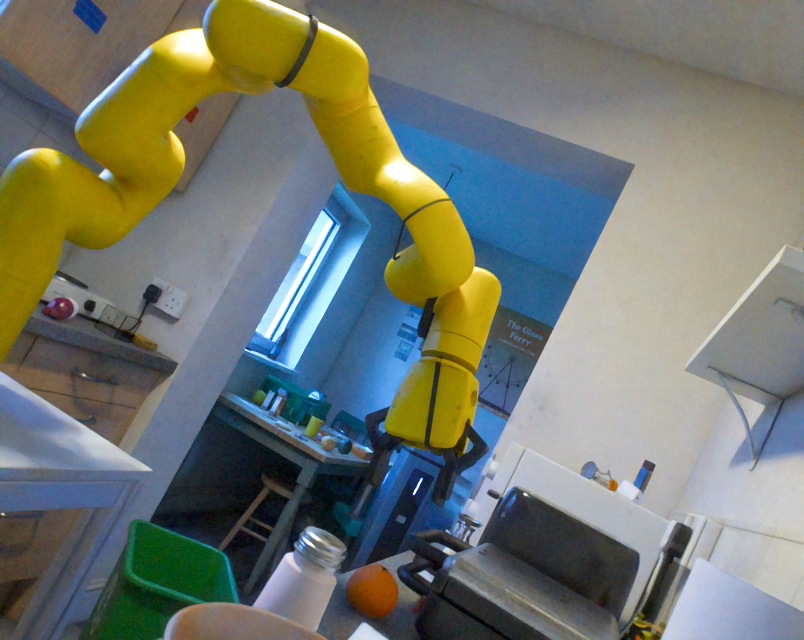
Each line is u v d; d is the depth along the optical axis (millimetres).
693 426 1714
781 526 800
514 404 4402
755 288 734
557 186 3241
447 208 801
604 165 2025
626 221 1891
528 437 1805
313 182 2350
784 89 1868
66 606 860
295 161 2208
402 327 4731
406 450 3347
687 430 1715
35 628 836
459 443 830
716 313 1771
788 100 1869
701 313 1780
